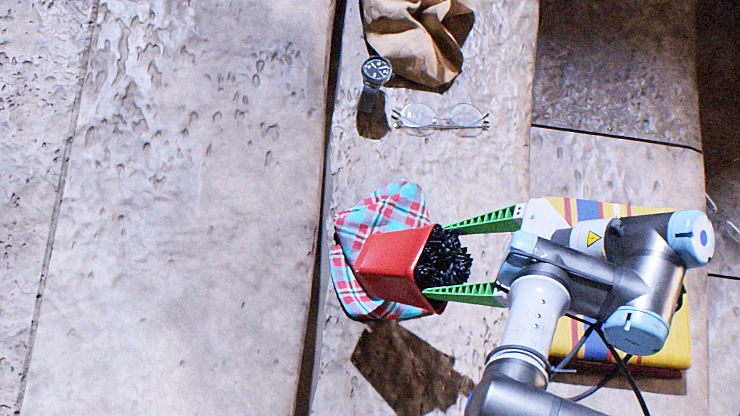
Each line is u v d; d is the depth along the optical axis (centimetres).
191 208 186.0
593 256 162.3
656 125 238.8
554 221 175.0
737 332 243.4
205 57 196.6
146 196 186.7
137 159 189.1
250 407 174.0
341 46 221.1
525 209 180.2
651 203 232.1
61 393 174.2
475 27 223.4
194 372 175.8
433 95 217.6
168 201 186.4
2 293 180.0
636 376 218.5
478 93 217.9
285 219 185.7
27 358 176.4
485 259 205.3
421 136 214.3
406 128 214.8
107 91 193.8
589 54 244.9
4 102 192.7
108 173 188.1
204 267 182.2
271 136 191.2
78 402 173.7
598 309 160.6
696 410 216.4
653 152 236.5
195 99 193.5
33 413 173.0
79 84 194.4
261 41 198.0
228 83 194.8
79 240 183.6
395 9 216.9
